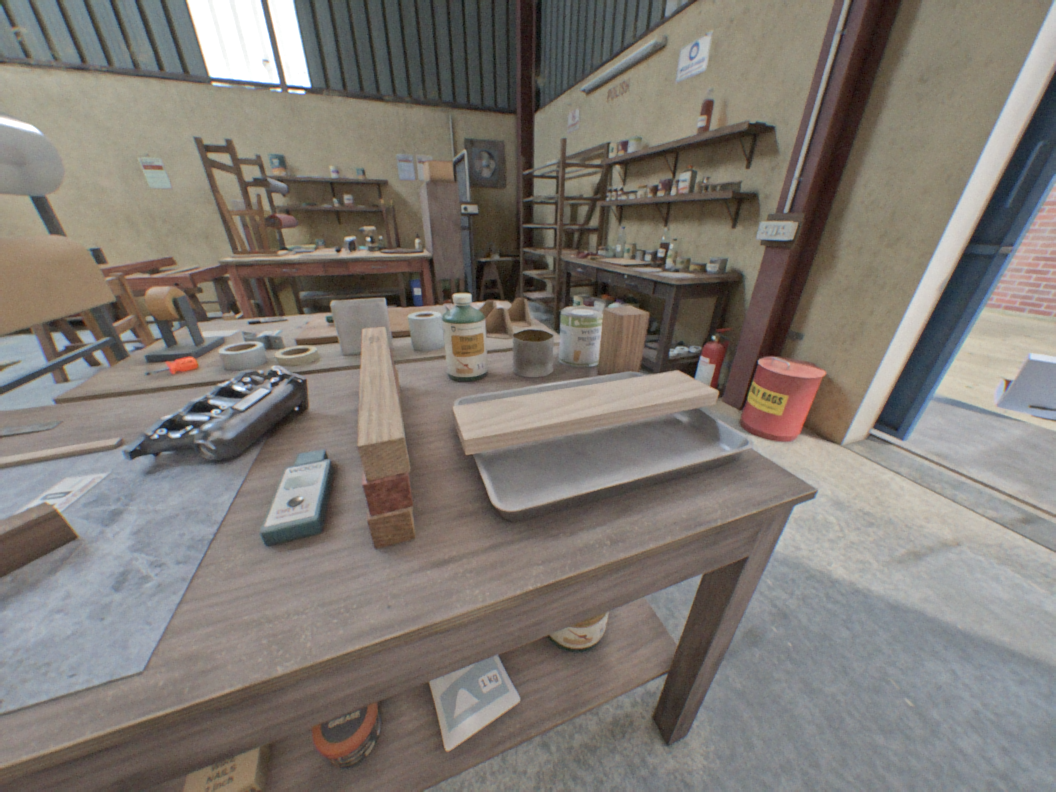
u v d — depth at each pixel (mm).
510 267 5846
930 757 810
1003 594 1171
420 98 4596
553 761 806
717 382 2442
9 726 254
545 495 474
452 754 654
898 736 845
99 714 261
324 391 762
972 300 1605
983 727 859
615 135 3359
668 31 2609
